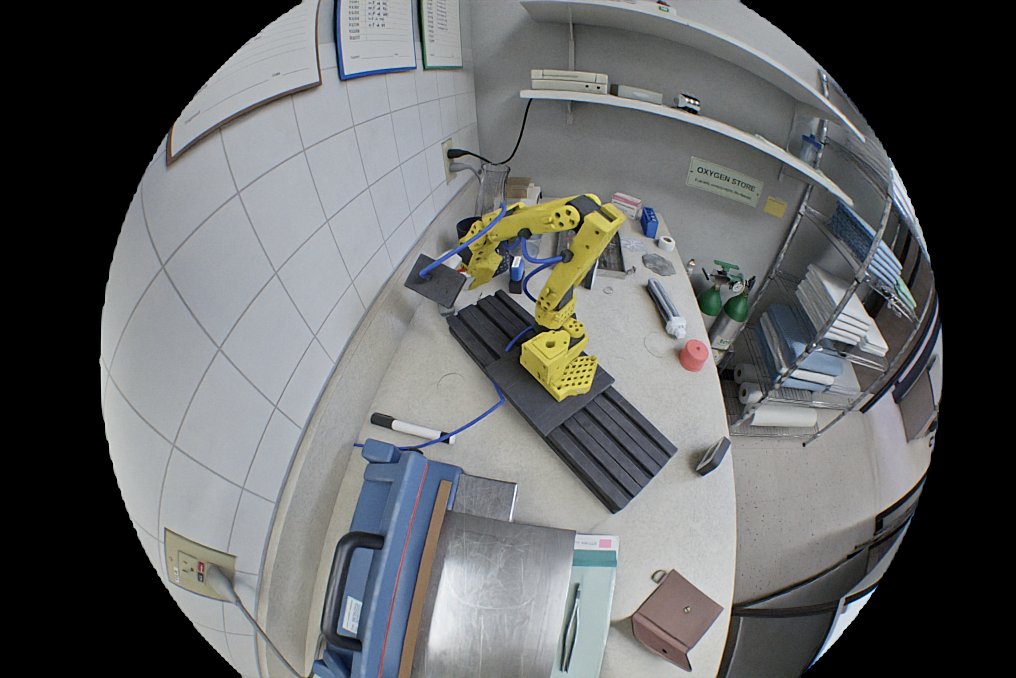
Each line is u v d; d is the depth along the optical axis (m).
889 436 1.052
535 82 0.467
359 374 0.426
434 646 0.216
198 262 0.140
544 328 0.408
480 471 0.404
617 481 0.354
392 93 0.332
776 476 1.150
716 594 0.266
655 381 0.486
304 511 0.291
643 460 0.365
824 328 0.601
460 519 0.316
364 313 0.451
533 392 0.425
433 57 0.369
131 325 0.068
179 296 0.125
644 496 0.372
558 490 0.385
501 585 0.268
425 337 0.553
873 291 0.718
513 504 0.331
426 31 0.299
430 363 0.517
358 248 0.394
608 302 0.602
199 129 0.065
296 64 0.127
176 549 0.080
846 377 0.827
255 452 0.233
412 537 0.301
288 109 0.169
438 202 0.634
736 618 0.741
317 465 0.328
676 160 0.732
